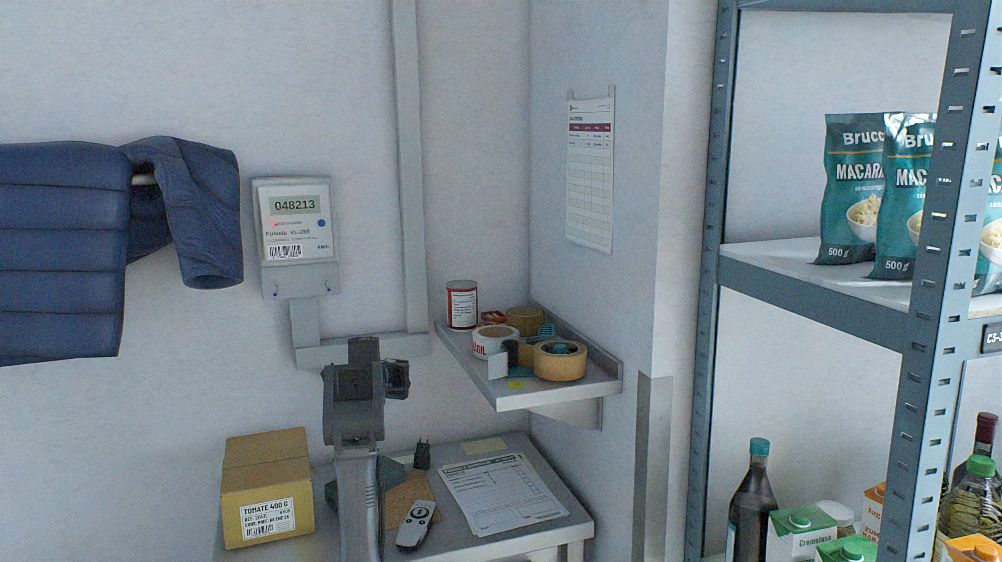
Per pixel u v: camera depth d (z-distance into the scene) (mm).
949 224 759
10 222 1276
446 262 1713
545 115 1593
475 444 1799
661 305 1207
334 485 1528
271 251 1490
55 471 1536
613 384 1332
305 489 1410
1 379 1461
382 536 1056
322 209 1504
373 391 1032
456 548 1380
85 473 1556
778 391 1337
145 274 1501
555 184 1572
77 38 1367
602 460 1463
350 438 1007
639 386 1276
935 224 774
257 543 1403
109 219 1331
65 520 1566
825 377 1368
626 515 1379
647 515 1302
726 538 1248
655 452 1274
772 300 1043
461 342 1556
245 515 1381
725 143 1115
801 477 1409
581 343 1383
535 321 1583
